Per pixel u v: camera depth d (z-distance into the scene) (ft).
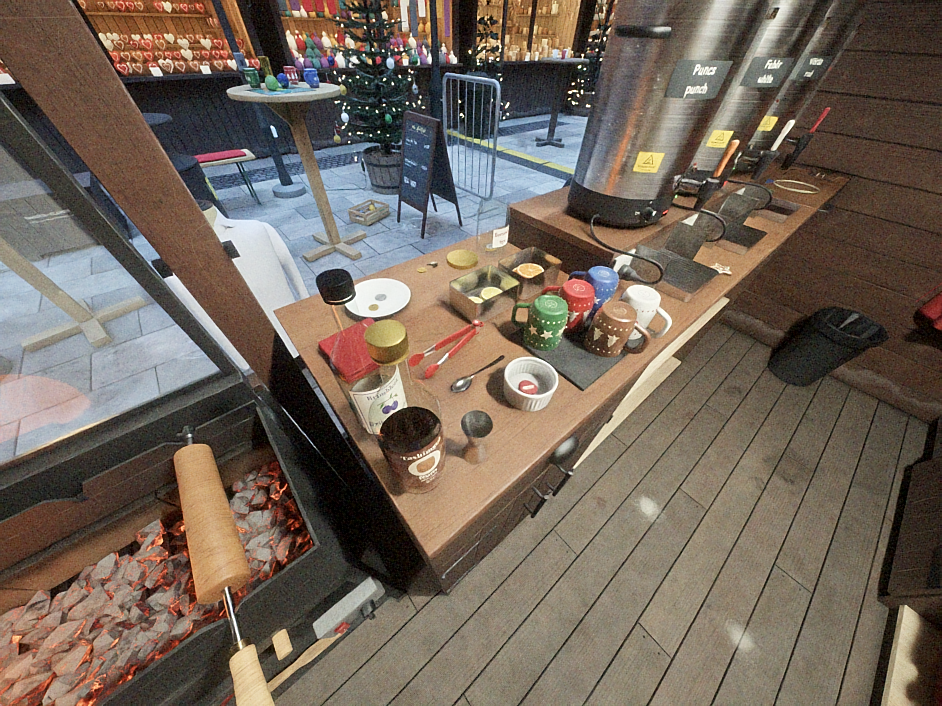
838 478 4.651
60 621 1.546
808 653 3.314
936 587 3.153
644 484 4.540
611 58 1.910
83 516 1.653
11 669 1.407
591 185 2.340
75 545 1.656
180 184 1.478
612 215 2.365
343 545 1.919
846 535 4.113
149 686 1.172
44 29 1.040
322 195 7.962
